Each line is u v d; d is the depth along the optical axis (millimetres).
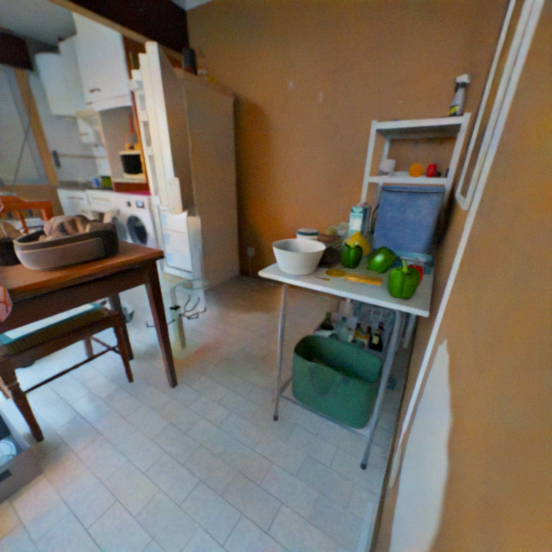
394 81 1678
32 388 1019
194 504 893
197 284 1803
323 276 883
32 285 755
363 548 793
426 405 496
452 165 1292
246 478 973
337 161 2020
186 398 1314
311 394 1212
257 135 2295
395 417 1236
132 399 1301
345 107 1870
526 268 193
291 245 994
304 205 2284
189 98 1875
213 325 1953
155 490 930
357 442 1115
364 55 1714
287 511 880
